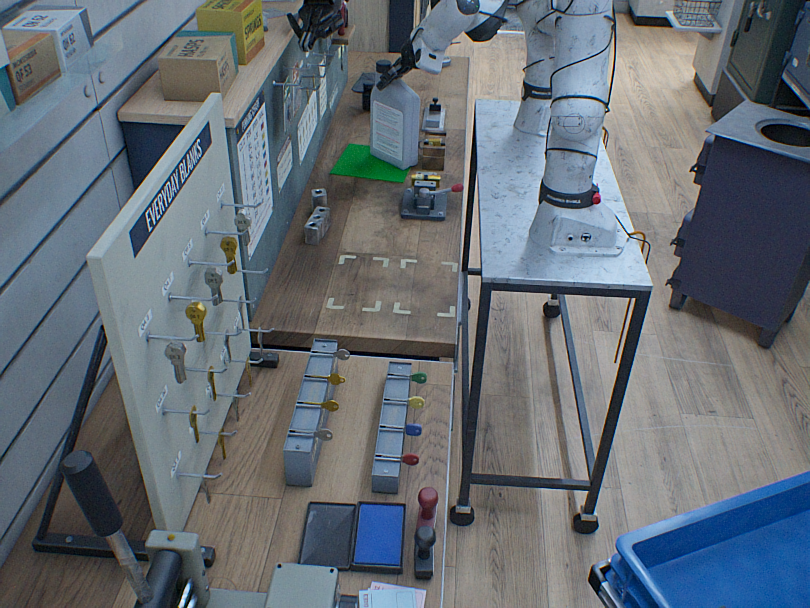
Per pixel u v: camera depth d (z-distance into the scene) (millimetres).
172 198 952
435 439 1264
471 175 2691
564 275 1727
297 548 1090
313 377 1261
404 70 1981
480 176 2104
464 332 2621
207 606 982
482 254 1789
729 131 2628
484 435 2516
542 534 2209
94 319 1301
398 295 1654
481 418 2578
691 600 891
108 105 1287
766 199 2638
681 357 2858
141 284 875
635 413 2615
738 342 2938
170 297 964
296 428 1177
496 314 3043
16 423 1072
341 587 1042
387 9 2881
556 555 2154
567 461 2434
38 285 1105
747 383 2751
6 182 1008
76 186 1196
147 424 922
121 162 1352
